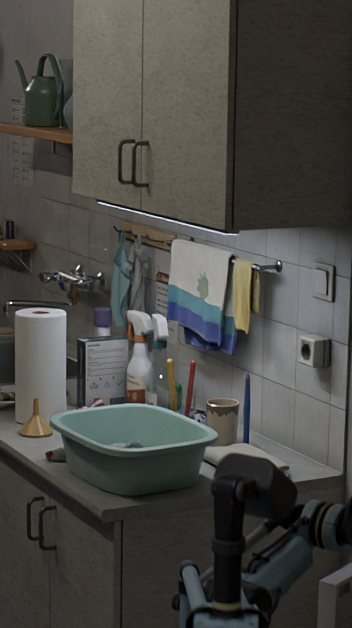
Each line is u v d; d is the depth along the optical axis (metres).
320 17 3.024
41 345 3.588
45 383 3.608
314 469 3.292
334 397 3.262
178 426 3.284
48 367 3.603
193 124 3.093
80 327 4.522
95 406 3.686
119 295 4.129
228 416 3.437
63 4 4.487
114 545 3.009
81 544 3.163
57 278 4.441
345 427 3.235
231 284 3.550
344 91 3.083
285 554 1.958
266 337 3.512
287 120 3.029
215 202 3.031
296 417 3.414
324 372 3.292
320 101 3.059
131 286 4.172
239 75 2.957
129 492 3.068
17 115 4.893
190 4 3.068
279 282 3.441
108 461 3.058
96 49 3.507
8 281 5.083
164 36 3.184
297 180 3.065
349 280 3.177
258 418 3.574
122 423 3.372
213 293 3.581
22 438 3.510
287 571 1.937
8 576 3.597
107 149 3.491
